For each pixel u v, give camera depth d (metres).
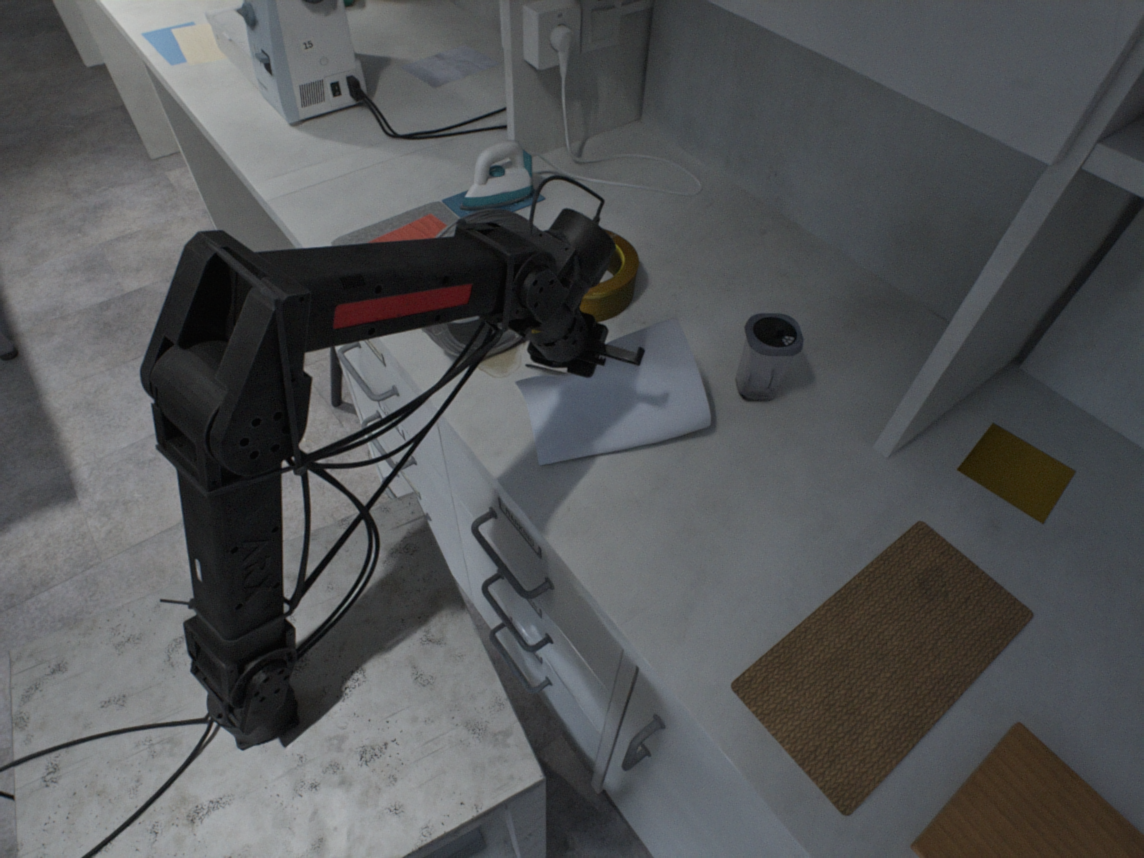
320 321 0.406
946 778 0.622
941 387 0.771
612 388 0.834
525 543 0.857
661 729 0.766
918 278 1.017
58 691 0.642
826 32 0.632
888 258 1.042
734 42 1.081
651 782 0.914
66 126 2.655
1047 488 0.829
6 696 1.338
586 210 1.152
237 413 0.372
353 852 0.571
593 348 0.712
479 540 0.880
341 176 1.189
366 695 0.651
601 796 1.269
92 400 1.809
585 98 1.234
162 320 0.395
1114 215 0.751
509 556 0.956
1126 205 0.756
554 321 0.621
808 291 1.042
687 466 0.830
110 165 2.499
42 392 1.820
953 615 0.719
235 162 1.205
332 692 0.652
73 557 1.528
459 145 1.266
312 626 0.691
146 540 1.561
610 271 1.048
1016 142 0.548
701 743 0.663
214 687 0.585
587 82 1.213
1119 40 0.466
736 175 1.208
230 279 0.406
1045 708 0.664
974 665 0.686
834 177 1.051
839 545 0.769
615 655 0.774
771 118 1.093
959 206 0.918
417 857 0.605
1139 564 0.768
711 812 0.762
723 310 1.008
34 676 0.650
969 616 0.719
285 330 0.368
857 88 0.954
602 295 0.940
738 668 0.678
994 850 0.576
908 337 0.987
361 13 1.621
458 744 0.627
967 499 0.815
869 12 0.592
